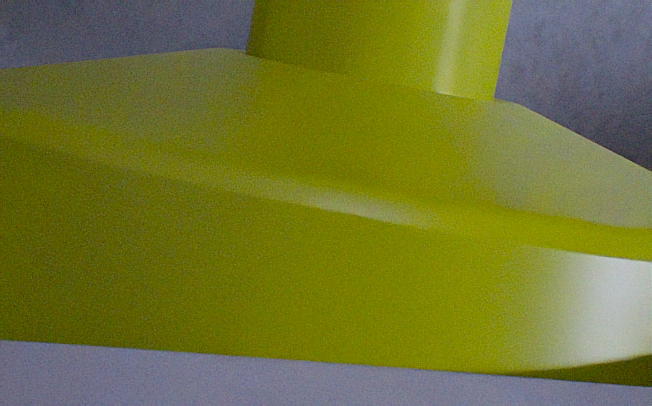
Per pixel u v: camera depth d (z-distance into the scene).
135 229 0.108
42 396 0.058
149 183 0.108
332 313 0.106
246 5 0.374
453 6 0.128
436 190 0.109
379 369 0.063
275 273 0.106
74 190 0.110
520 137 0.123
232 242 0.107
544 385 0.063
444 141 0.117
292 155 0.110
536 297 0.109
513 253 0.108
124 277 0.109
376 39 0.127
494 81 0.134
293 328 0.106
